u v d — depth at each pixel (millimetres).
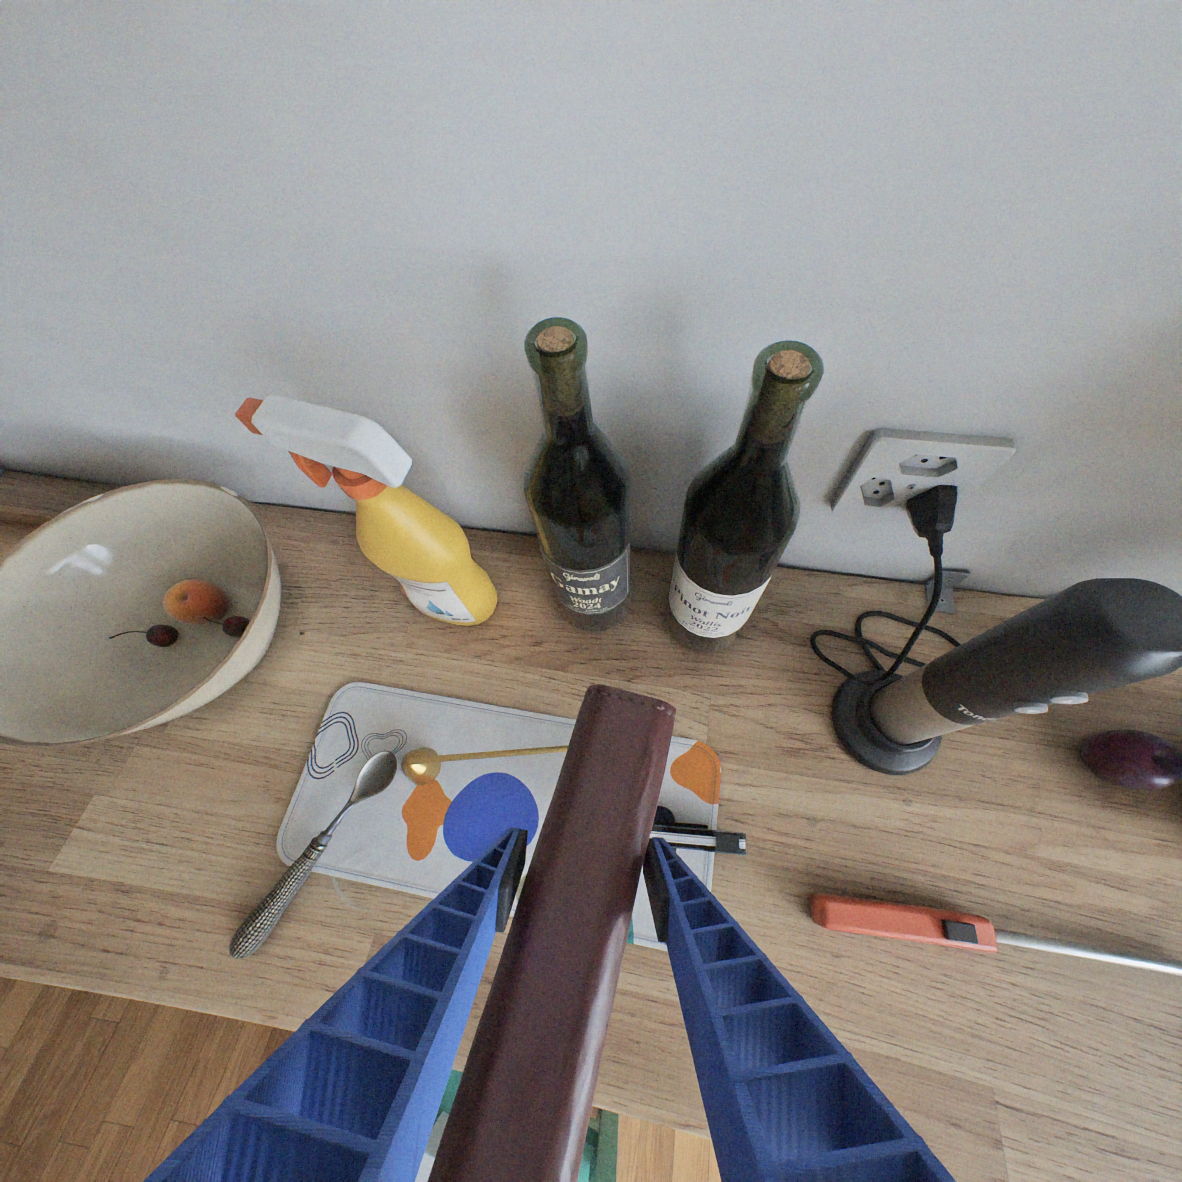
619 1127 966
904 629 480
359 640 506
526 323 310
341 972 392
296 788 447
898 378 301
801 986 373
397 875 414
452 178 245
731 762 440
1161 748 379
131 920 416
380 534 367
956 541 433
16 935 418
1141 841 401
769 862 407
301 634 512
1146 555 411
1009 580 473
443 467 464
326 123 236
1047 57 185
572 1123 90
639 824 115
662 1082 356
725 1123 60
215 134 250
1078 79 188
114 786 461
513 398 370
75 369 430
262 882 421
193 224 292
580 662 484
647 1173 941
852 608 491
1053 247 232
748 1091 57
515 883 114
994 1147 338
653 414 361
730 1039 68
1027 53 184
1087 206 218
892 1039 359
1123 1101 345
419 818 432
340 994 67
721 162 221
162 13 216
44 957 411
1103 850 400
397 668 492
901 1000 367
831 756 437
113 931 414
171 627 502
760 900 396
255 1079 55
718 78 199
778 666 472
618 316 295
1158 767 378
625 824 114
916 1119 343
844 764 434
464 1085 94
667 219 244
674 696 466
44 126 265
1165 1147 336
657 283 274
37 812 456
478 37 201
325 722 470
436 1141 806
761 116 206
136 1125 1016
